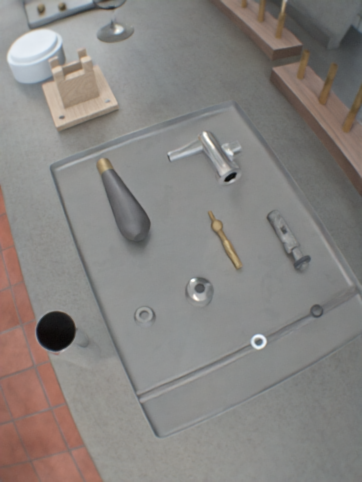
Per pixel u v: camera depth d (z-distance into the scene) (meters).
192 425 0.336
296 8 0.616
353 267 0.423
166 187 0.466
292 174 0.478
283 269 0.420
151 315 0.384
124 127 0.510
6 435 1.101
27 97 0.543
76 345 0.294
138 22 0.627
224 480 0.323
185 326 0.393
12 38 0.624
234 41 0.600
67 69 0.489
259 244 0.433
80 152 0.473
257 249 0.431
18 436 1.104
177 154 0.462
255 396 0.347
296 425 0.347
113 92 0.541
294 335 0.387
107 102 0.515
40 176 0.476
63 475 1.051
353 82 0.564
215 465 0.330
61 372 0.371
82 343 0.307
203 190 0.464
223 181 0.452
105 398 0.360
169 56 0.579
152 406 0.356
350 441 0.335
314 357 0.377
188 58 0.576
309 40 0.612
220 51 0.586
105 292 0.408
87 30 0.619
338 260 0.422
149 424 0.335
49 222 0.447
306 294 0.407
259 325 0.393
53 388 1.190
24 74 0.539
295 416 0.351
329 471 0.321
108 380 0.369
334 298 0.398
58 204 0.458
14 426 1.120
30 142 0.502
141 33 0.610
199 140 0.469
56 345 0.333
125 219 0.407
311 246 0.432
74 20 0.639
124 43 0.597
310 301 0.404
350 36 0.631
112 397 0.361
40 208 0.455
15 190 0.467
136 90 0.543
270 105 0.531
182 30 0.613
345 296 0.405
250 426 0.348
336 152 0.480
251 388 0.364
